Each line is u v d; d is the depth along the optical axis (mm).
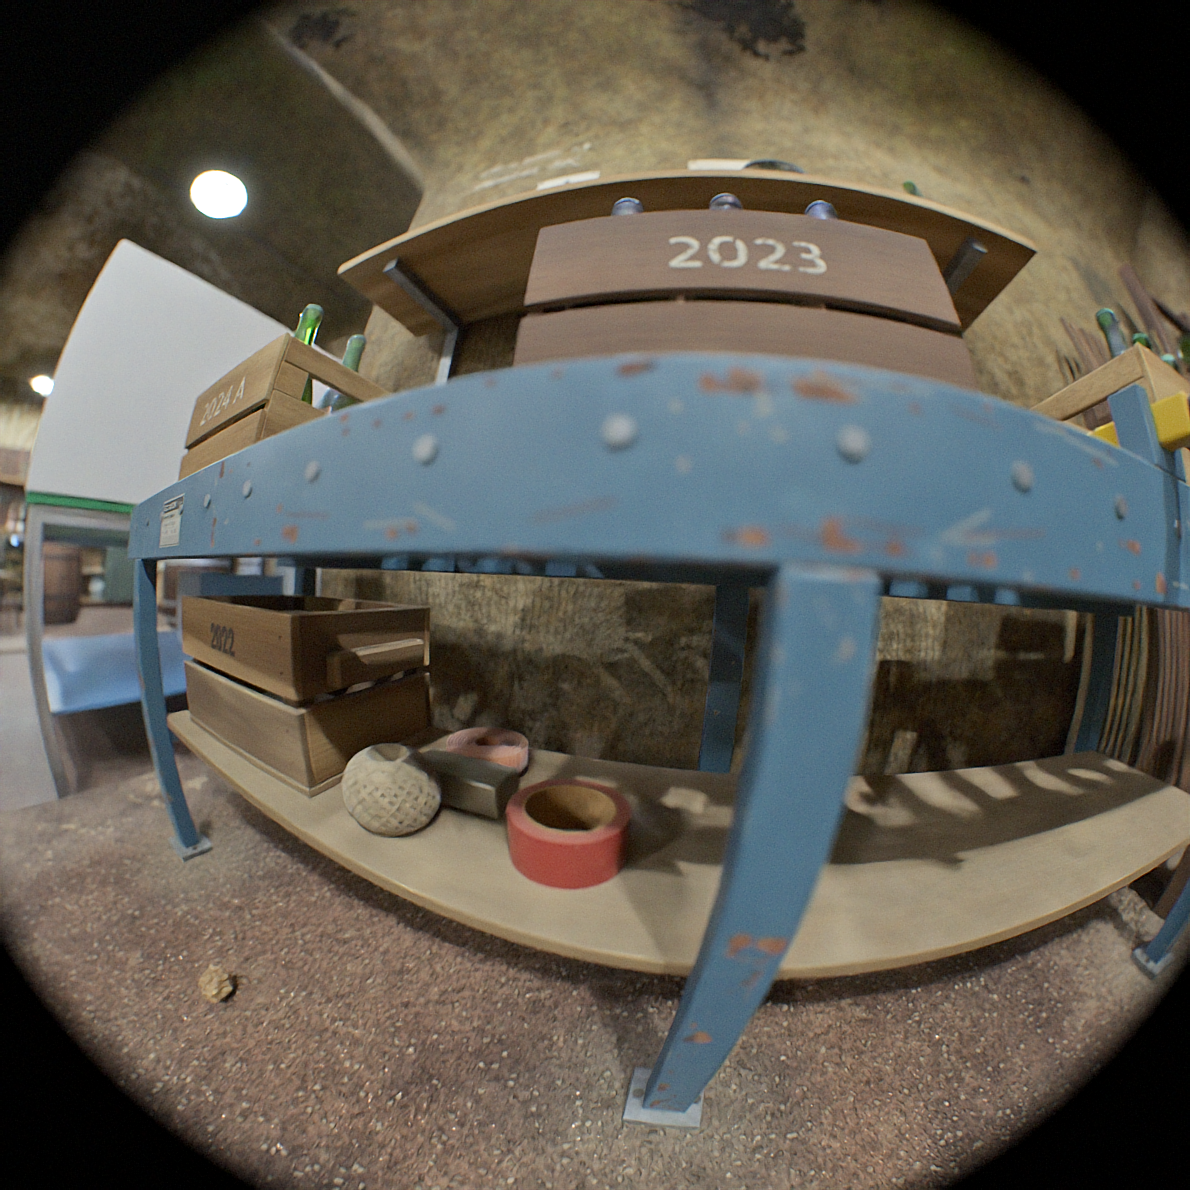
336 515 175
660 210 410
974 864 187
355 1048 155
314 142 686
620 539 140
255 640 295
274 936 255
